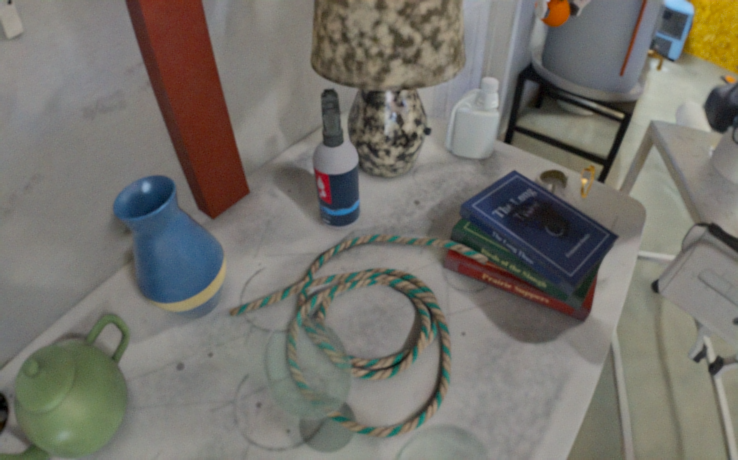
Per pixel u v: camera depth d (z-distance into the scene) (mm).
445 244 601
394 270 599
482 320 550
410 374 496
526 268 544
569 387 475
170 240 451
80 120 466
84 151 489
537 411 456
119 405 397
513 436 436
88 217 533
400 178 769
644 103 2590
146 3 428
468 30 1551
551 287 531
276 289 589
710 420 1065
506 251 565
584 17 1537
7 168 402
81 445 349
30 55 372
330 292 559
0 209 411
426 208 710
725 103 2254
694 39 3396
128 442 419
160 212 420
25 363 333
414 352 495
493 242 577
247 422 449
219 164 652
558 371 492
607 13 1464
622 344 1300
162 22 459
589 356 505
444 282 597
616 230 670
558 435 433
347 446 433
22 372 348
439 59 554
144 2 425
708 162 858
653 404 1134
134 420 440
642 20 1448
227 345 522
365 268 617
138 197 461
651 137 992
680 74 3066
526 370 495
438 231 671
